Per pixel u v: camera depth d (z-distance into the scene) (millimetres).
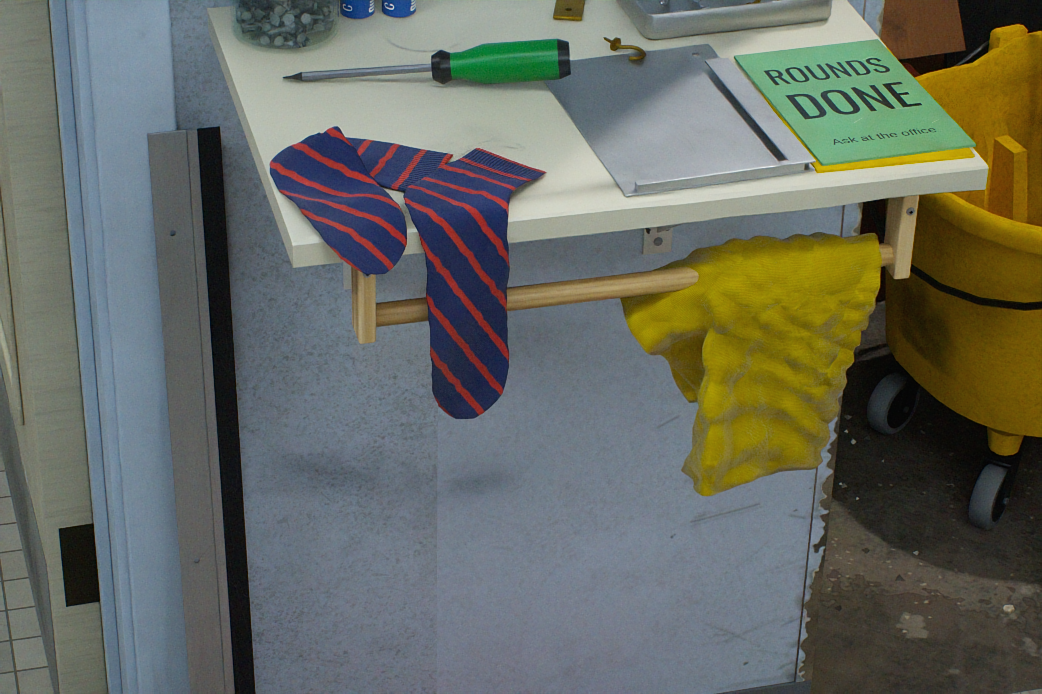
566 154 1732
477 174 1689
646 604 2345
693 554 2327
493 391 1724
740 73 1822
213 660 2169
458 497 2223
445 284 1661
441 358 1686
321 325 2092
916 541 2802
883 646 2648
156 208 1971
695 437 1802
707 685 2419
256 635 2247
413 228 1643
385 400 2148
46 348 2213
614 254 2129
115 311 2020
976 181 1734
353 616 2264
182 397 2049
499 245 1658
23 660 2599
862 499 2867
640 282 1727
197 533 2109
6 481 2860
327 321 2091
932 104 1798
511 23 1903
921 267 2741
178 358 2033
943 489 2886
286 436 2142
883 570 2757
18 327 2281
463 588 2279
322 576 2231
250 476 2155
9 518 2802
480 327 1690
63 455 2276
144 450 2097
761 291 1738
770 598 2380
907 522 2832
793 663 2432
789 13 1903
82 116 1934
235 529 2116
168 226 1980
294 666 2277
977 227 2604
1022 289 2635
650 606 2347
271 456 2149
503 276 1672
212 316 2023
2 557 2743
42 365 2221
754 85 1825
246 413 2119
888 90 1815
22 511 2608
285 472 2162
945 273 2700
